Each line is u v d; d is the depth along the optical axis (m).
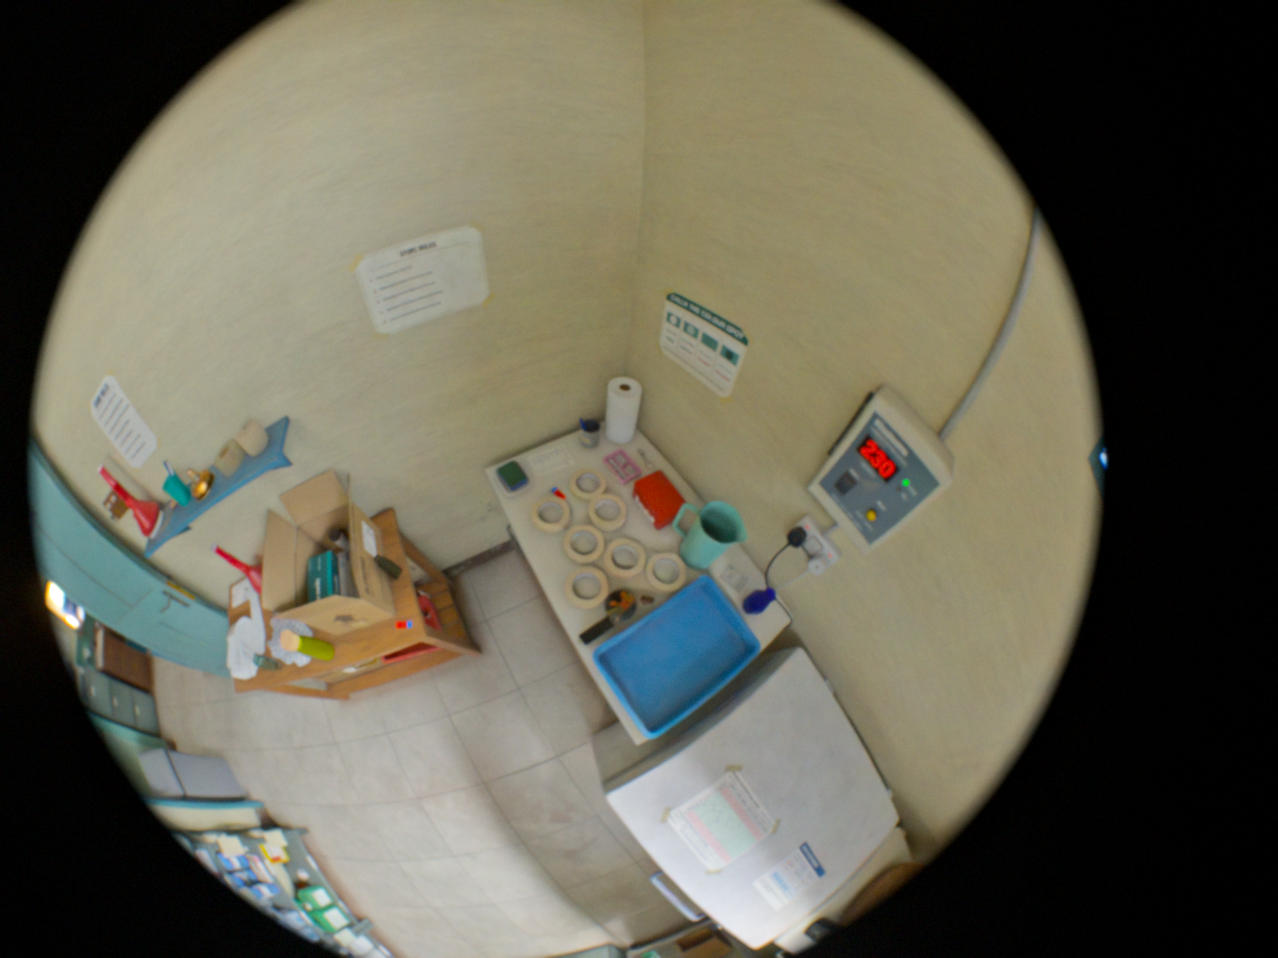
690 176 0.488
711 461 0.920
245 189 0.199
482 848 0.674
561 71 0.302
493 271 0.667
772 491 0.723
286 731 0.891
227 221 0.218
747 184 0.391
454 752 1.041
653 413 1.112
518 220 0.592
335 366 0.617
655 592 0.822
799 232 0.366
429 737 1.078
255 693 0.981
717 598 0.757
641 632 0.750
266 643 0.659
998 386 0.122
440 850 0.625
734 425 0.775
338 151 0.274
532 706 1.221
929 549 0.310
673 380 0.935
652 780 0.457
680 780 0.447
